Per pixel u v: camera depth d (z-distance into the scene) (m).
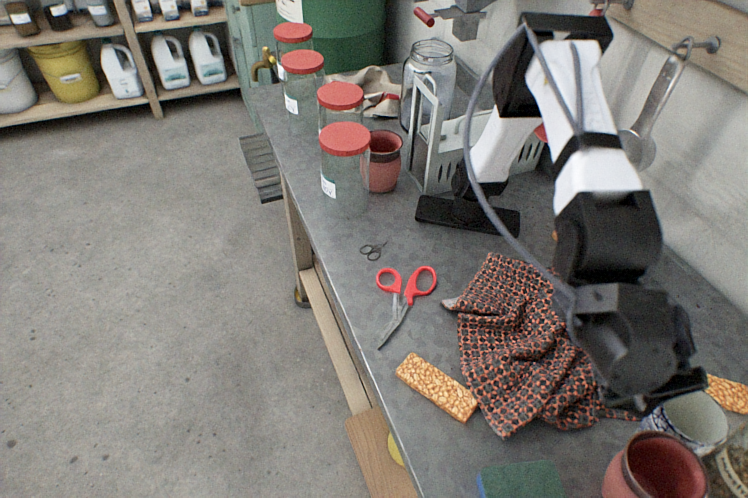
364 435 1.269
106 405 1.542
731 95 0.654
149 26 2.341
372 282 0.816
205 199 2.232
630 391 0.400
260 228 2.110
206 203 2.213
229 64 2.876
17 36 2.231
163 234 2.071
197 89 2.662
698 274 0.767
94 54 2.691
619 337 0.390
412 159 0.995
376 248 0.867
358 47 1.463
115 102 2.549
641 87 0.782
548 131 0.499
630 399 0.490
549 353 0.706
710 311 0.748
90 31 2.286
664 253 0.801
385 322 0.761
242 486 1.387
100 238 2.045
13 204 2.177
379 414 1.309
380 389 0.682
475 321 0.739
